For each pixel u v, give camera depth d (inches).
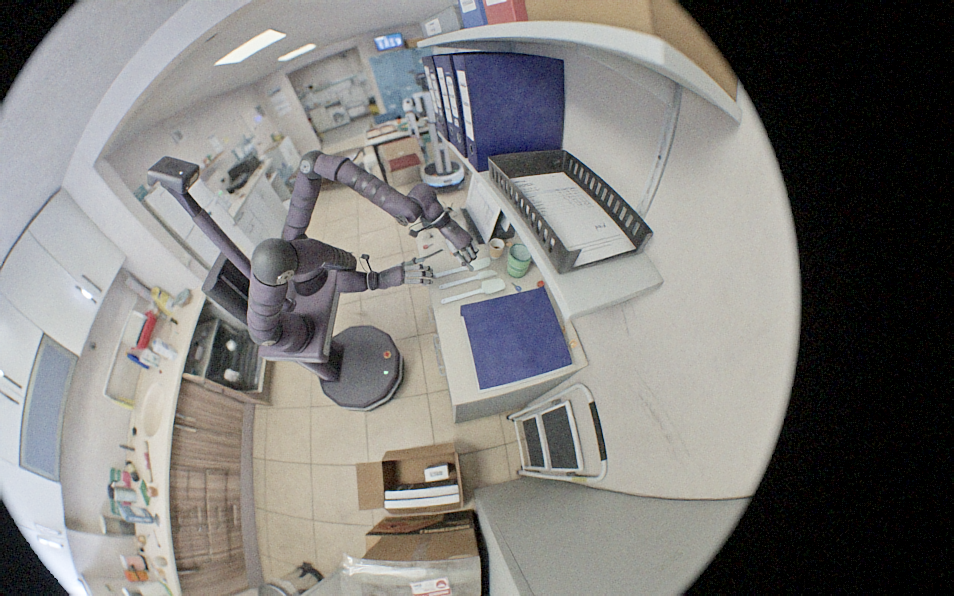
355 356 63.68
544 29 4.08
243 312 33.94
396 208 24.56
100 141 19.43
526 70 12.30
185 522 29.81
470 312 29.69
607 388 19.22
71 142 12.96
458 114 20.26
